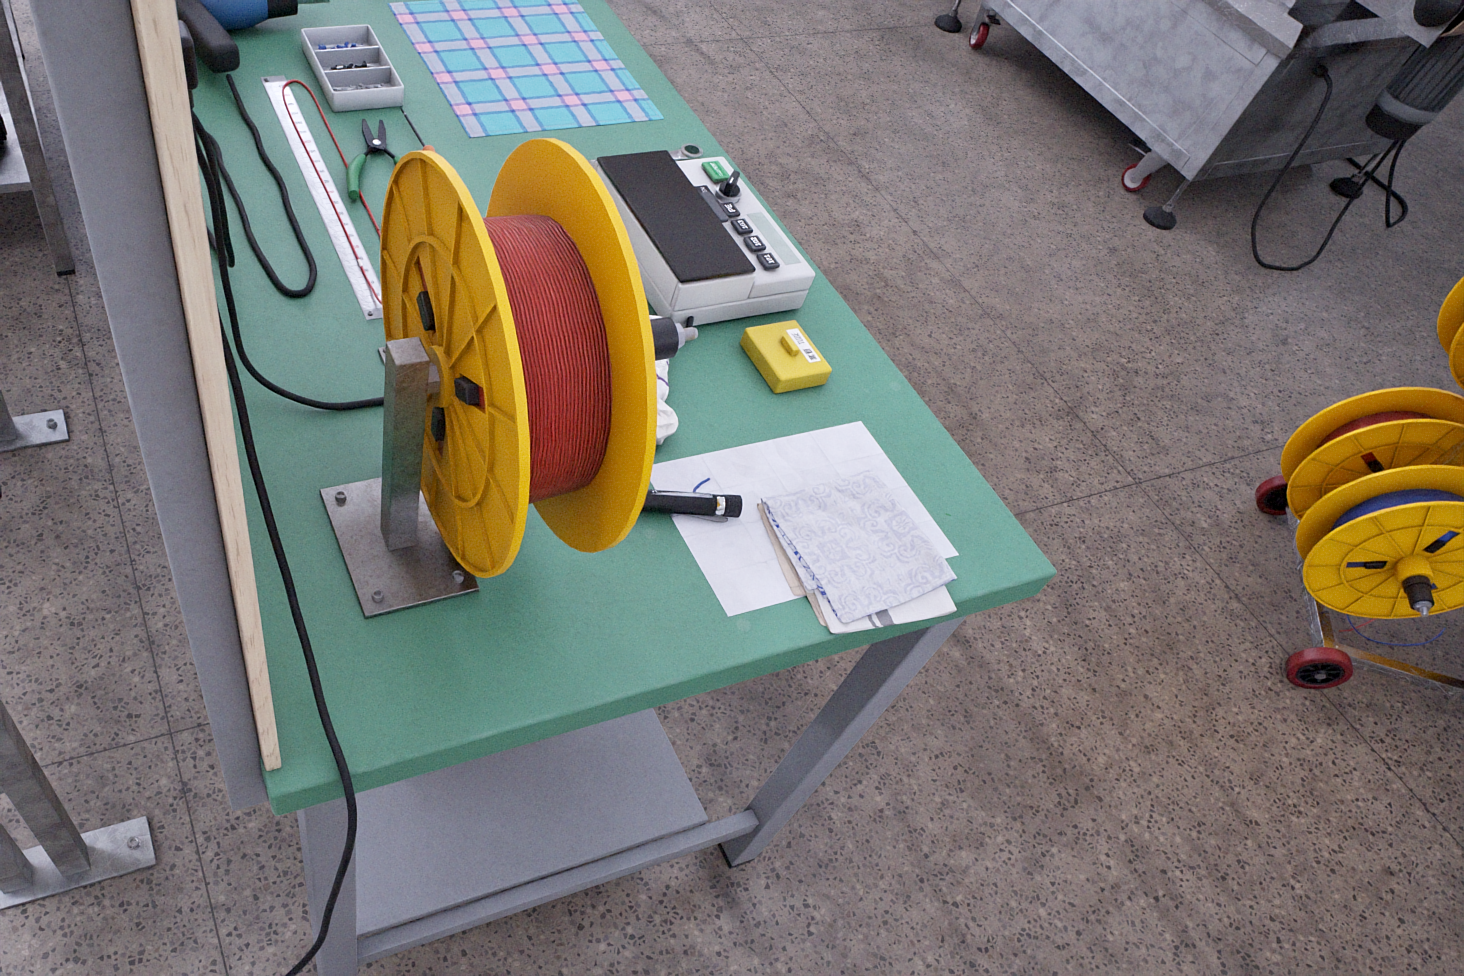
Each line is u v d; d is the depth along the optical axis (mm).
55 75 331
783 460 1001
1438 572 1799
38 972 1406
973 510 996
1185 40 2658
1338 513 1863
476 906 1367
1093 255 2716
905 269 2572
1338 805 1832
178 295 416
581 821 1438
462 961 1488
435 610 853
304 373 985
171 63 327
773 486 980
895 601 911
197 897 1491
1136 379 2444
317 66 1251
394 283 814
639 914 1560
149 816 1549
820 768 1327
